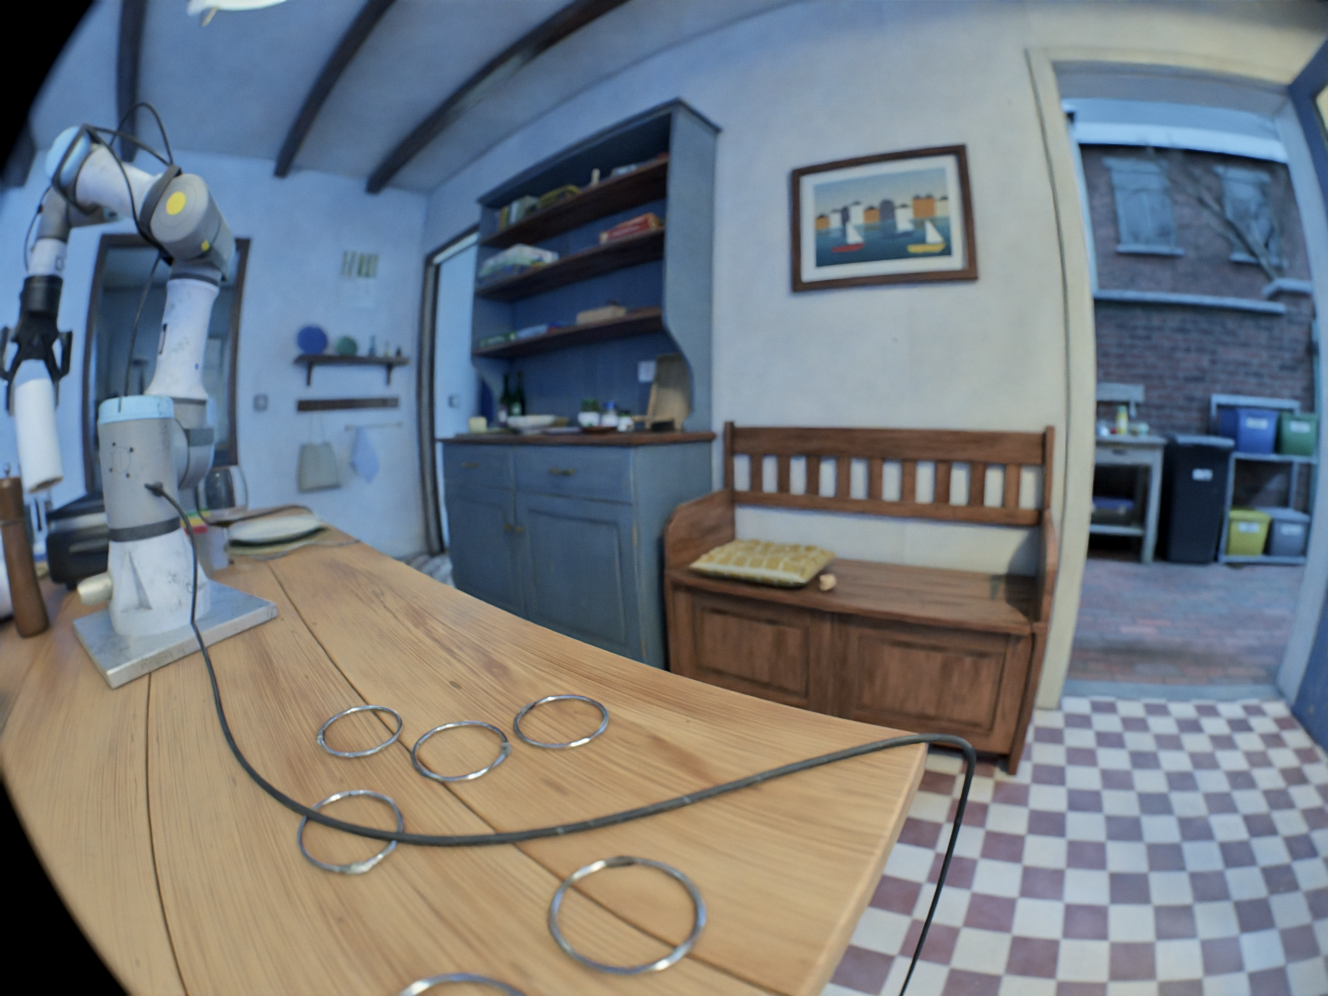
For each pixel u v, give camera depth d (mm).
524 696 276
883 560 1620
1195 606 2017
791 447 1698
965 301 1415
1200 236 5725
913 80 1366
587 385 2121
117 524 165
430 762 194
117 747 76
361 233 2423
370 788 160
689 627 1513
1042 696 1396
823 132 1538
